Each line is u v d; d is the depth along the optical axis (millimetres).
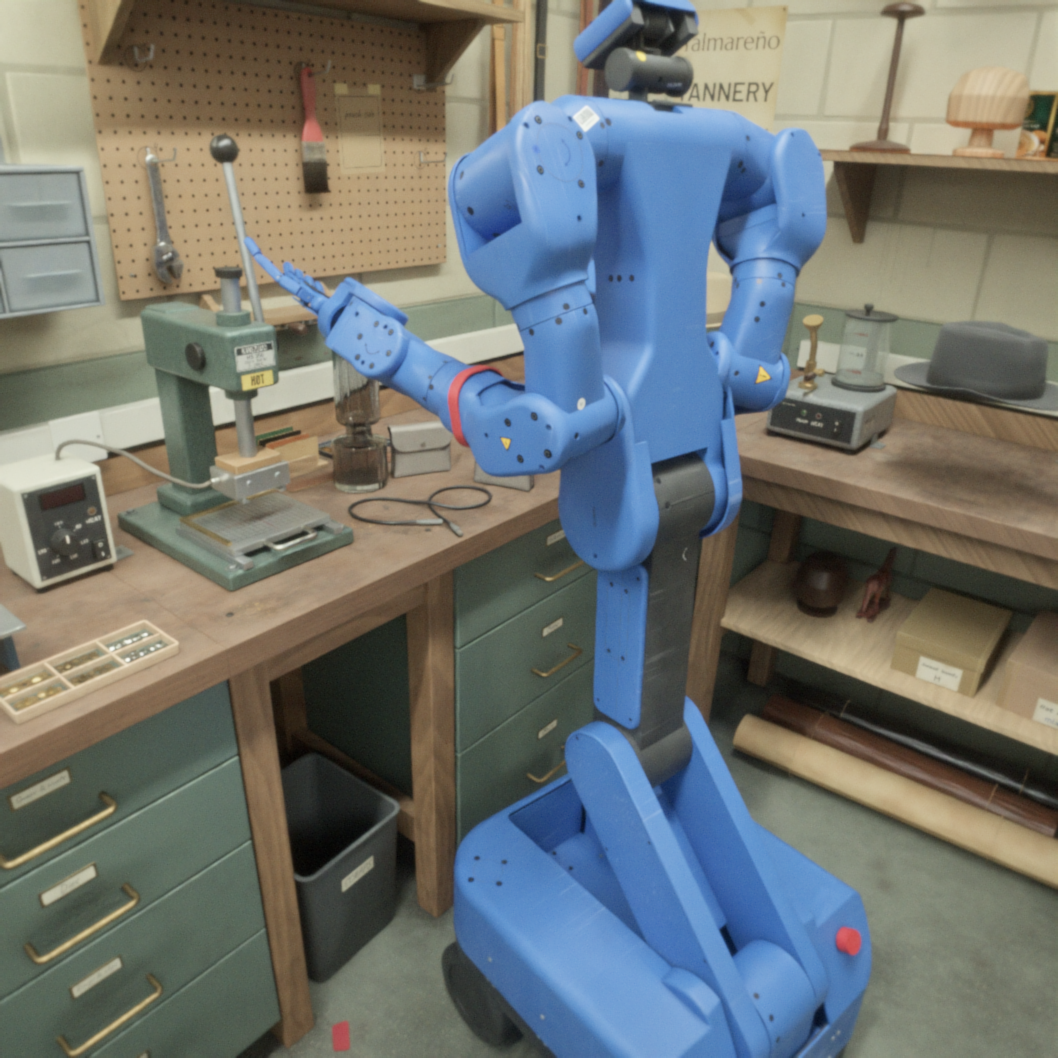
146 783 1067
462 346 2100
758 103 2117
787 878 1387
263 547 1270
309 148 1582
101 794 1013
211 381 1190
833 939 1316
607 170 928
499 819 1494
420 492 1564
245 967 1312
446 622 1475
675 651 1225
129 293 1423
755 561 2545
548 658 1779
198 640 1080
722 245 1175
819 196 1119
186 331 1193
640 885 1247
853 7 1915
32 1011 1024
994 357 1478
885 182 1993
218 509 1329
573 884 1364
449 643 1499
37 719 920
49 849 938
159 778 1081
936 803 1951
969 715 1754
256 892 1284
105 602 1159
